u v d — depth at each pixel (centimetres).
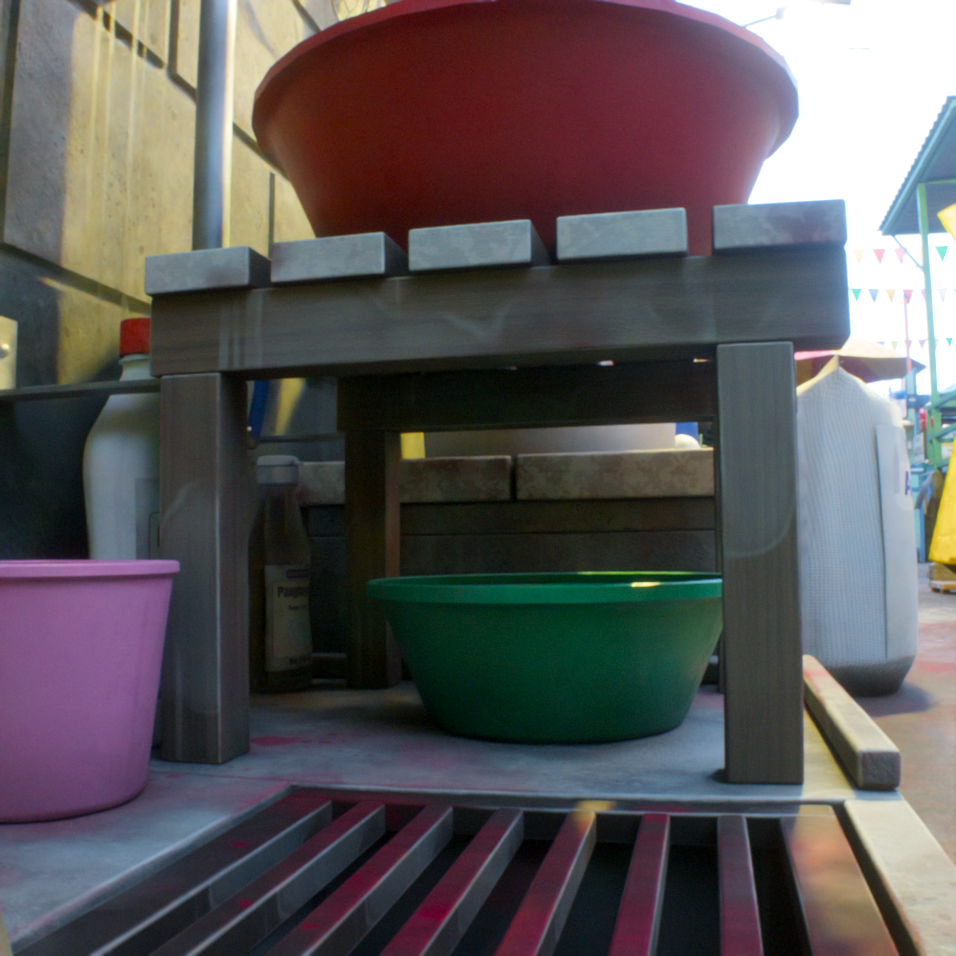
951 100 337.7
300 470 91.7
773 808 41.8
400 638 60.3
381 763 51.9
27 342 61.0
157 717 56.0
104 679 41.0
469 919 33.0
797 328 46.2
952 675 155.6
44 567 38.8
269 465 82.2
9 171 59.2
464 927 32.3
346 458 81.0
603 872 43.2
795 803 42.9
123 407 57.9
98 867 34.2
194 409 52.8
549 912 30.6
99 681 40.8
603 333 48.2
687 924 42.3
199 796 44.8
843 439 138.3
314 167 59.0
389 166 54.6
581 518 86.3
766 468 46.2
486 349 49.5
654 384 75.8
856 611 135.4
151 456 56.6
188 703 52.0
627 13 49.8
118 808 42.4
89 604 40.3
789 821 39.7
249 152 92.8
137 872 34.4
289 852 40.3
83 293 67.8
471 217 53.9
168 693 52.3
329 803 44.8
